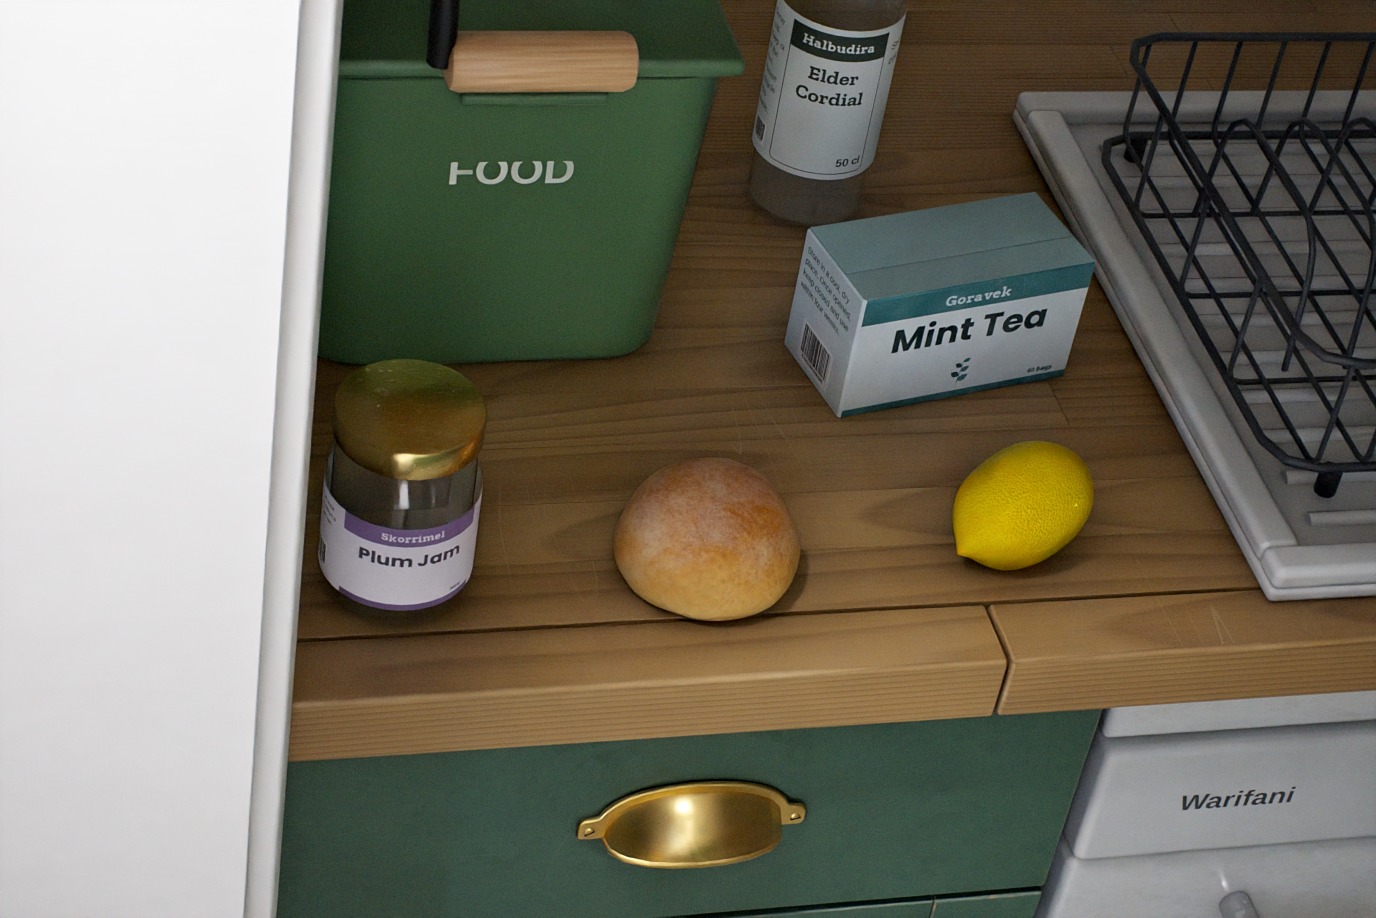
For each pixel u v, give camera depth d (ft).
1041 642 4.571
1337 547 4.743
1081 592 4.677
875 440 4.900
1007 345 4.994
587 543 4.595
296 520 3.419
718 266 5.217
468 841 4.620
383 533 4.255
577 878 4.742
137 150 3.001
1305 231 5.521
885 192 5.477
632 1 4.639
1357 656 4.711
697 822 4.629
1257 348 5.205
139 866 3.727
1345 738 4.975
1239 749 4.924
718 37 4.593
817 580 4.607
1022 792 4.855
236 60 2.956
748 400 4.933
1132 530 4.816
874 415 4.952
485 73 3.810
